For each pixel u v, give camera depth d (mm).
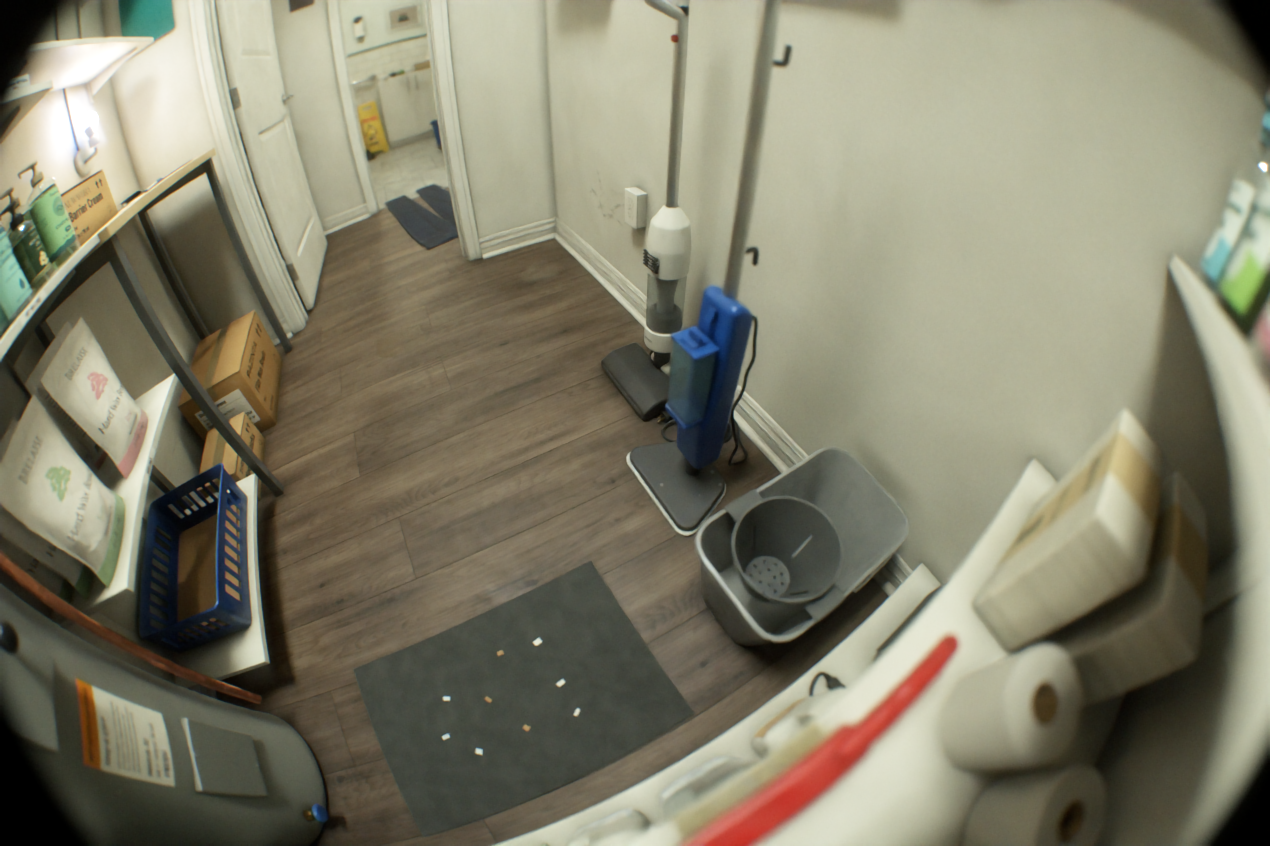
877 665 327
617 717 700
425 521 969
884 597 860
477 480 1058
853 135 571
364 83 3165
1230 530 166
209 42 534
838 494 882
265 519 911
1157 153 176
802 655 785
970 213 463
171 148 675
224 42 616
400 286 1676
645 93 972
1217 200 122
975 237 473
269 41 1002
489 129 1439
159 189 480
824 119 602
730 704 722
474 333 1448
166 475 735
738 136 791
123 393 400
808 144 658
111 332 552
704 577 757
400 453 1100
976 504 619
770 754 279
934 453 682
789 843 221
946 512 688
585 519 1001
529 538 961
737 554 707
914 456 728
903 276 617
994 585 332
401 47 3108
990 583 351
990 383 536
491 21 1114
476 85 1279
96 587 245
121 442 377
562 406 1233
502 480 1062
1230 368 59
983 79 338
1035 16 218
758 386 1101
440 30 1037
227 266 1111
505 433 1162
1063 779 141
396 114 3408
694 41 739
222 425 739
